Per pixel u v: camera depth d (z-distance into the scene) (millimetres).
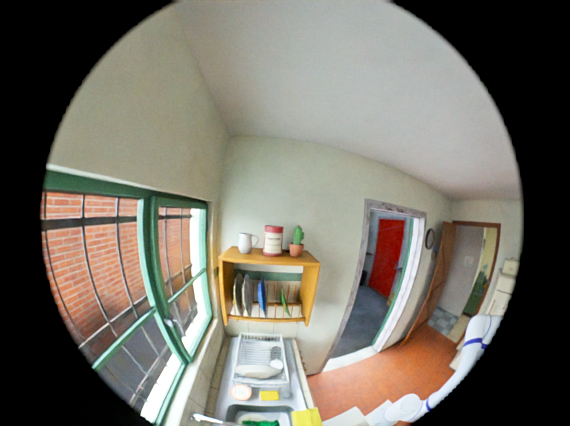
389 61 140
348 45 147
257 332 849
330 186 875
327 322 916
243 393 300
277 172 837
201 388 229
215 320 705
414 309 1091
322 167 866
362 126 560
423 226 1018
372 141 670
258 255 674
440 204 1072
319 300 897
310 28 115
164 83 148
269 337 861
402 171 946
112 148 97
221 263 576
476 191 454
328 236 884
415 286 1047
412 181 974
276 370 445
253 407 240
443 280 1031
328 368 1009
